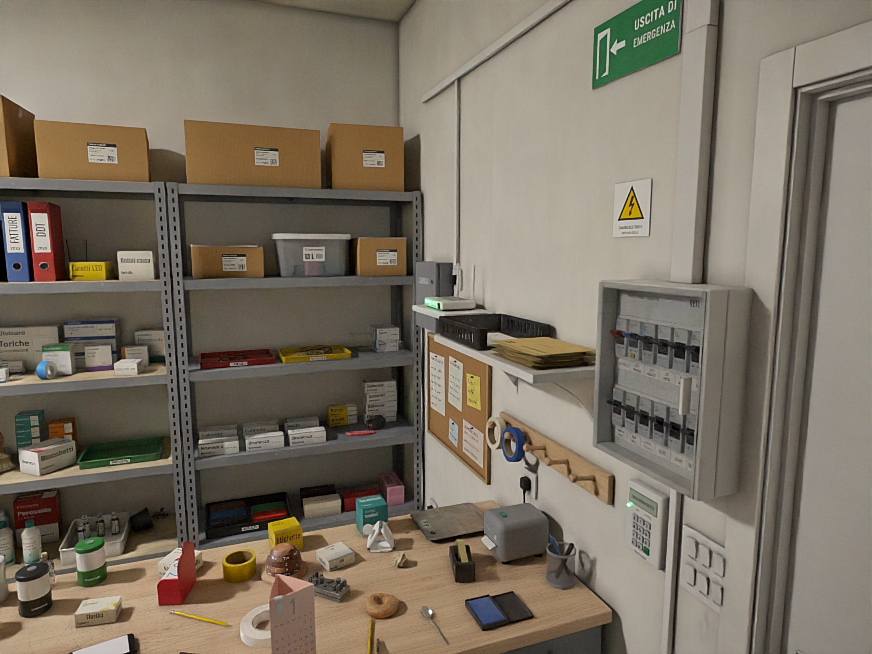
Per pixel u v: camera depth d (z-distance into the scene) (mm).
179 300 2402
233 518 2713
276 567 1591
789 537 1075
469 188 2235
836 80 902
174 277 2384
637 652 1422
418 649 1331
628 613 1447
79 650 1307
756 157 1028
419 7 2666
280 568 1590
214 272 2511
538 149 1744
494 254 2059
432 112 2574
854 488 963
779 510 1064
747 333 1056
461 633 1386
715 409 1052
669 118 1236
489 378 2121
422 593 1546
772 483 1056
